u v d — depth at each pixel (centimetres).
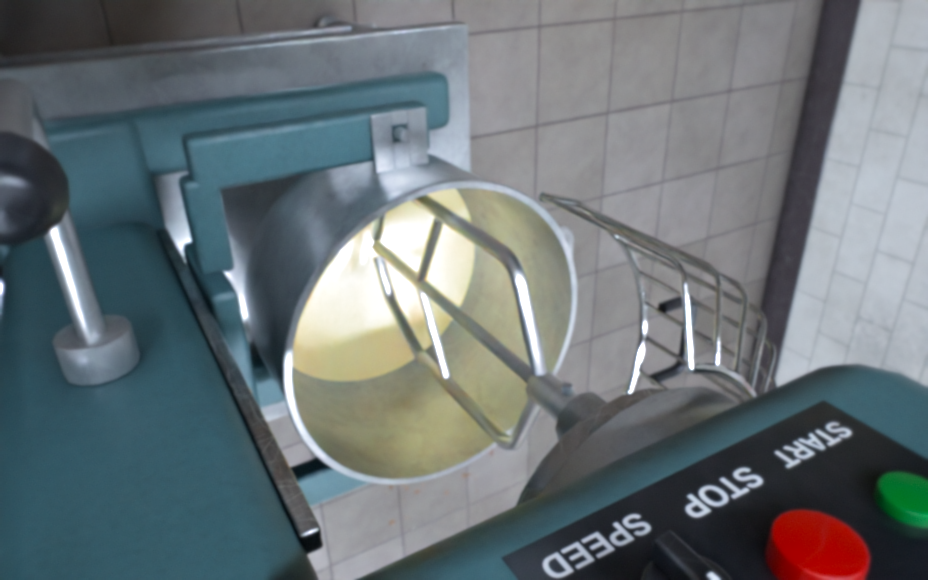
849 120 180.5
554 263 74.3
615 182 167.6
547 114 149.6
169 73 74.3
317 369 84.1
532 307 51.9
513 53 139.4
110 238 67.8
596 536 28.2
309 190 67.5
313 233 61.8
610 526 28.6
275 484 39.2
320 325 81.8
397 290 85.2
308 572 32.9
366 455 73.8
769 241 208.8
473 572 26.8
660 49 157.8
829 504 29.3
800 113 191.6
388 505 173.8
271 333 63.9
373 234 76.3
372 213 57.8
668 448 33.7
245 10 111.9
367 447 75.6
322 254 58.9
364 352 86.6
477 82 138.0
